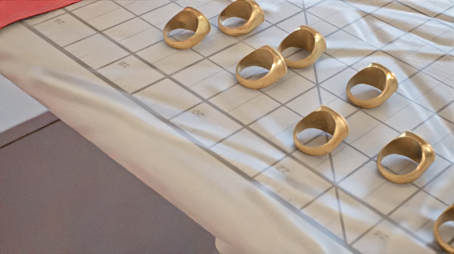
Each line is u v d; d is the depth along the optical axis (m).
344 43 0.433
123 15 0.437
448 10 0.471
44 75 0.392
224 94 0.388
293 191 0.339
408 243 0.321
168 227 1.143
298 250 0.314
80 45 0.411
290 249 0.315
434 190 0.347
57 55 0.402
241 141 0.362
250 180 0.342
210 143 0.359
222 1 0.458
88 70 0.395
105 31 0.423
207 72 0.402
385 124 0.380
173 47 0.415
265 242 0.320
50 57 0.401
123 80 0.391
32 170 0.883
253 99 0.387
